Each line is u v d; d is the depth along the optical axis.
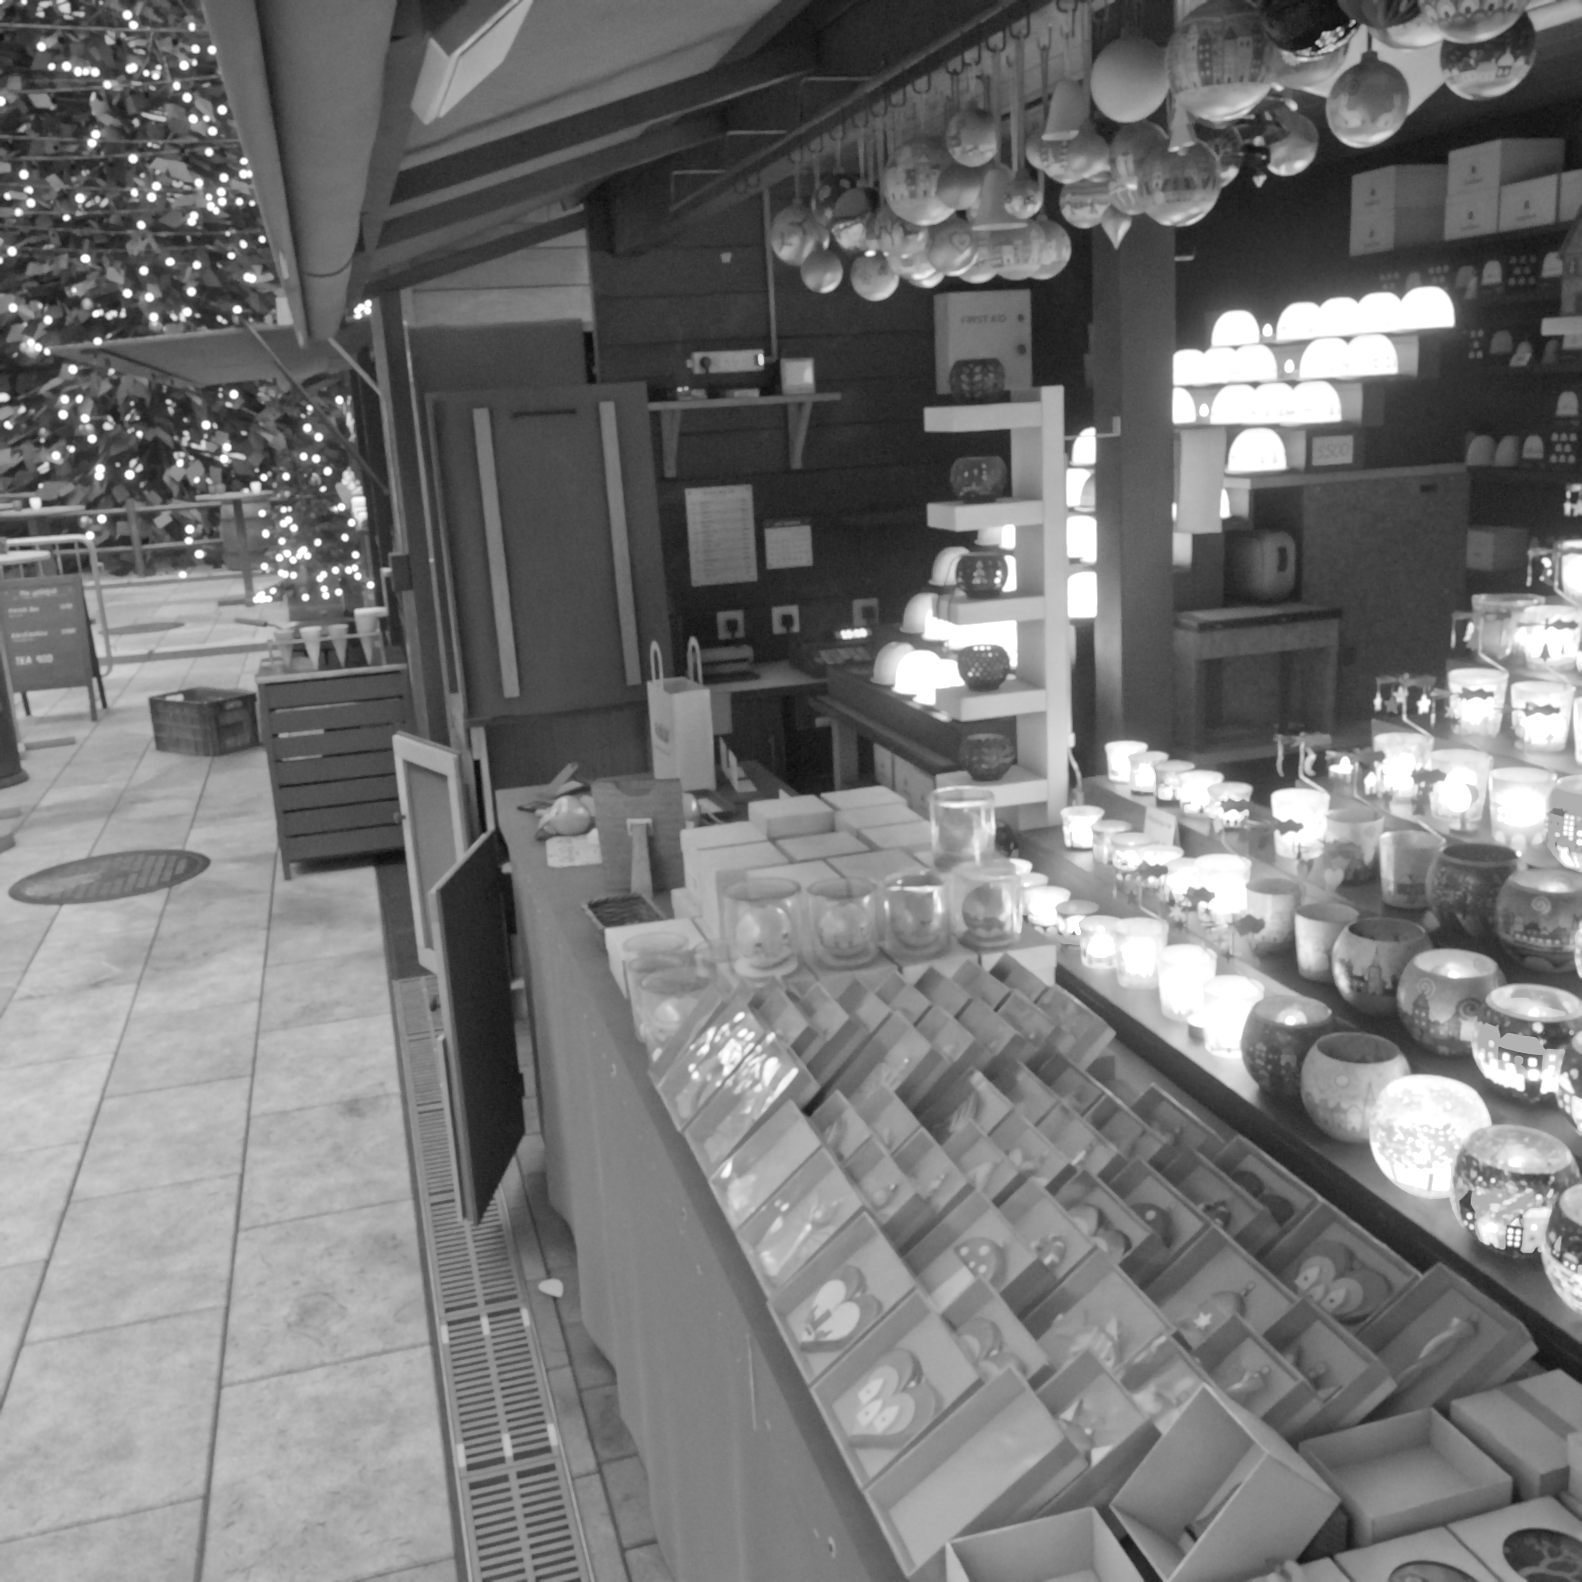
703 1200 1.634
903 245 1.951
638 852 2.647
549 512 4.273
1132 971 2.047
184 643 13.173
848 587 5.020
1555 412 3.981
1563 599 2.209
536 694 4.320
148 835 6.901
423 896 4.730
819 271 2.270
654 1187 1.963
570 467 4.274
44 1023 4.737
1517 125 4.288
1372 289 4.727
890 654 3.209
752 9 2.434
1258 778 3.349
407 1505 2.540
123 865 6.430
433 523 4.695
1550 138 4.182
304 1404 2.818
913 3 2.217
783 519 4.910
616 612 4.355
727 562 4.889
